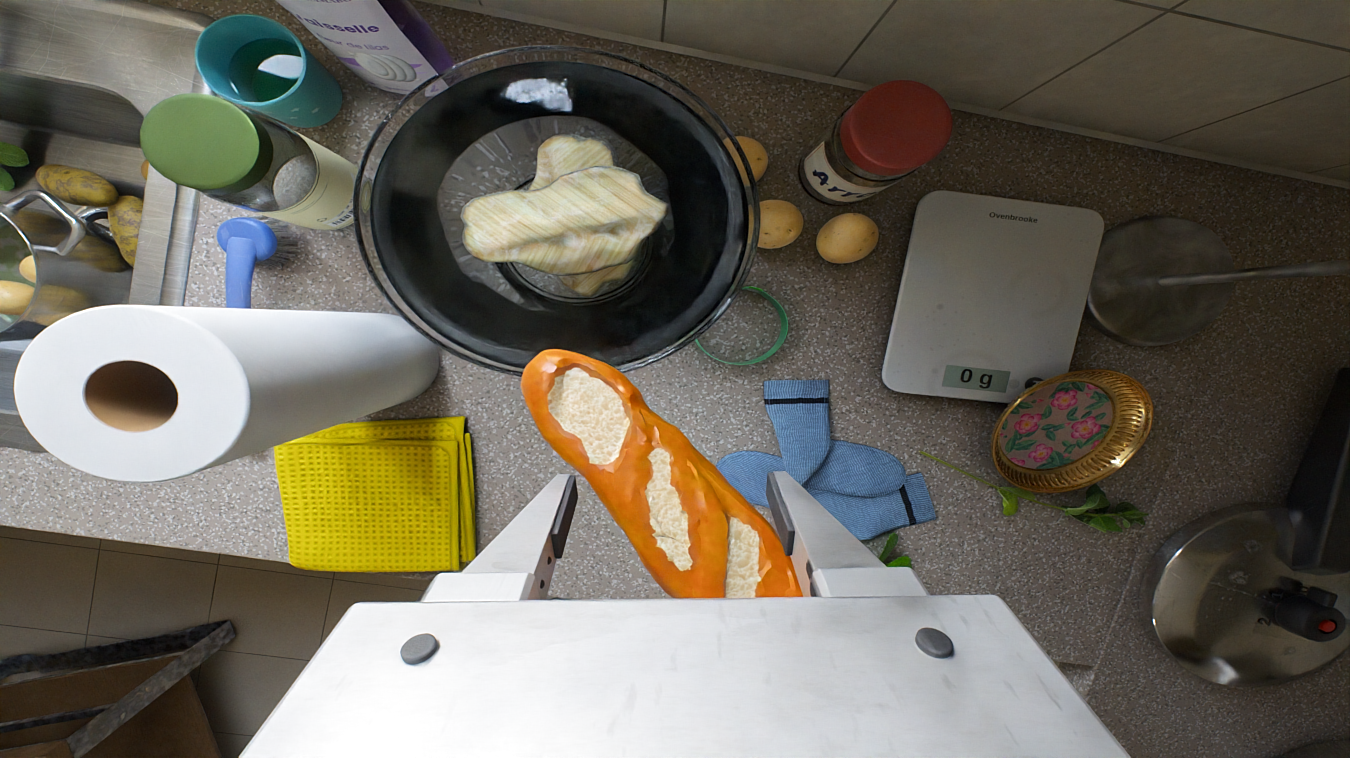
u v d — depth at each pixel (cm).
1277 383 49.8
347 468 44.3
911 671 8.8
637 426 16.5
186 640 136.5
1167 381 49.2
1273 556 48.2
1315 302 49.0
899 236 46.4
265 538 46.7
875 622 9.8
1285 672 49.9
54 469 45.1
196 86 41.8
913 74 41.7
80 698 123.2
